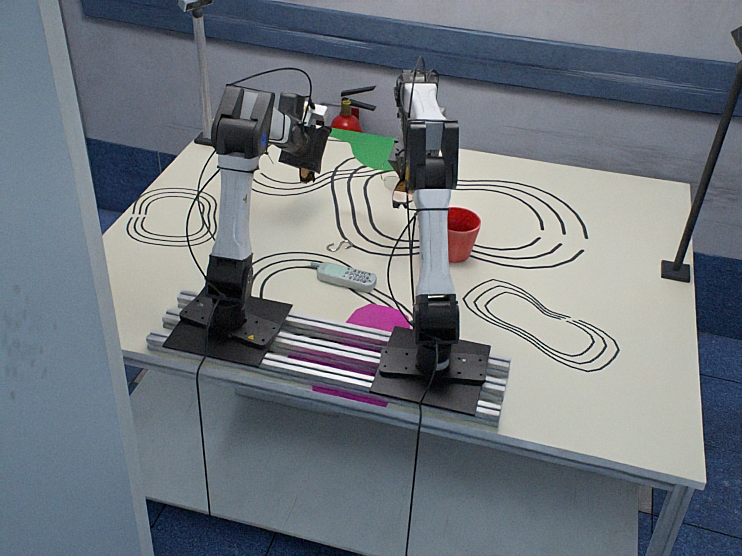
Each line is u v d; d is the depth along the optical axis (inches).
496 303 73.64
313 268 76.58
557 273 77.50
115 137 126.56
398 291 74.41
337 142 95.59
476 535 78.32
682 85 98.55
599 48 98.87
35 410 43.88
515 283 76.04
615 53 98.57
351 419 88.89
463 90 106.98
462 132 110.21
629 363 68.29
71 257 44.09
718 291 112.62
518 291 75.13
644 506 93.26
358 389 63.87
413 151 62.06
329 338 68.77
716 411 105.16
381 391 62.49
